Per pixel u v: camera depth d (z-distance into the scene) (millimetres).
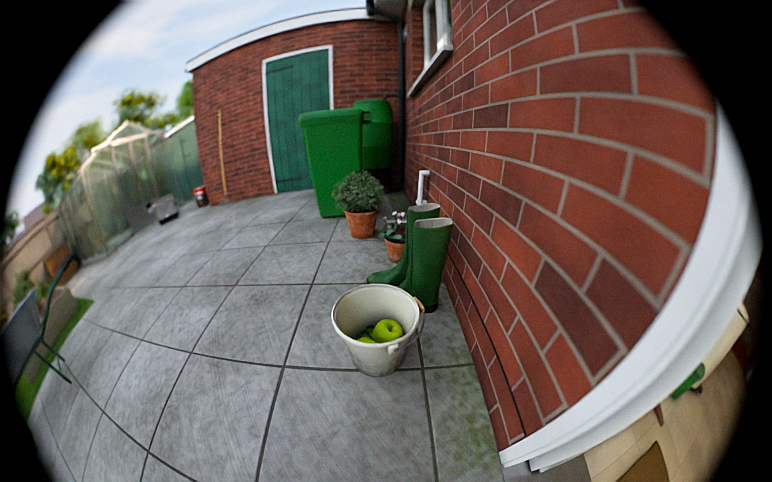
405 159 2207
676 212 68
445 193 927
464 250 752
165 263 1277
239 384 579
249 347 703
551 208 298
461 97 572
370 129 1857
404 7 1019
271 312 857
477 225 628
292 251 1290
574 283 258
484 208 569
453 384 603
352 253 1247
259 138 2241
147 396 442
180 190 3853
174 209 2476
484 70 375
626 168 125
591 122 153
